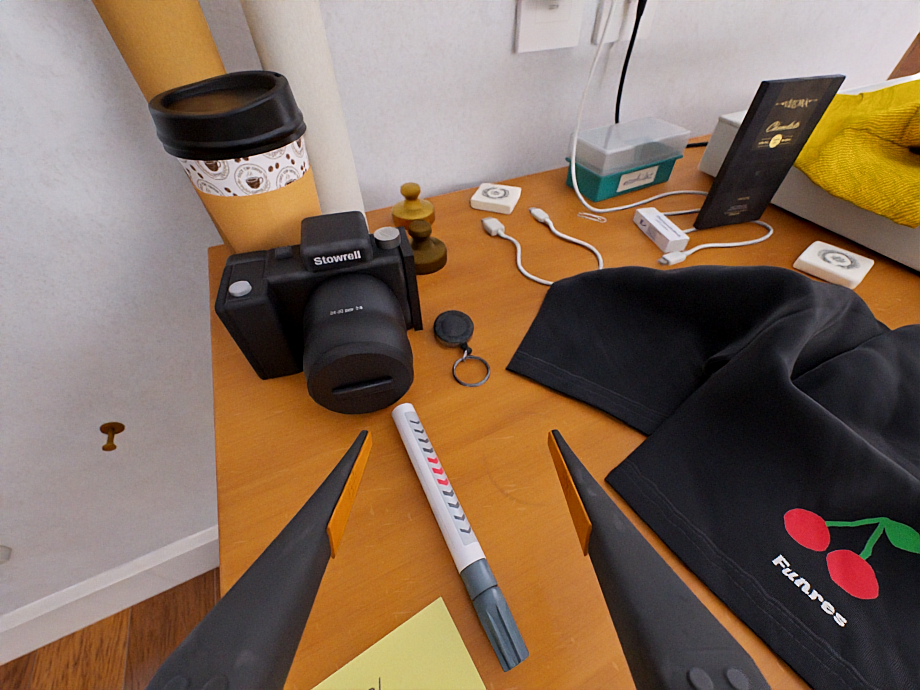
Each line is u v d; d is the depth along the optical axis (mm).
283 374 275
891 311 323
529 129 502
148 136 342
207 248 426
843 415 245
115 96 317
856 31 648
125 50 241
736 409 222
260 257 258
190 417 572
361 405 241
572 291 323
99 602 760
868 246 374
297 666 168
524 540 203
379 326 222
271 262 253
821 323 234
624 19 451
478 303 333
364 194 463
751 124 331
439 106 434
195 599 827
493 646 166
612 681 164
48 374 441
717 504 211
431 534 205
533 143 518
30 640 743
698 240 399
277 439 244
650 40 493
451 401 263
